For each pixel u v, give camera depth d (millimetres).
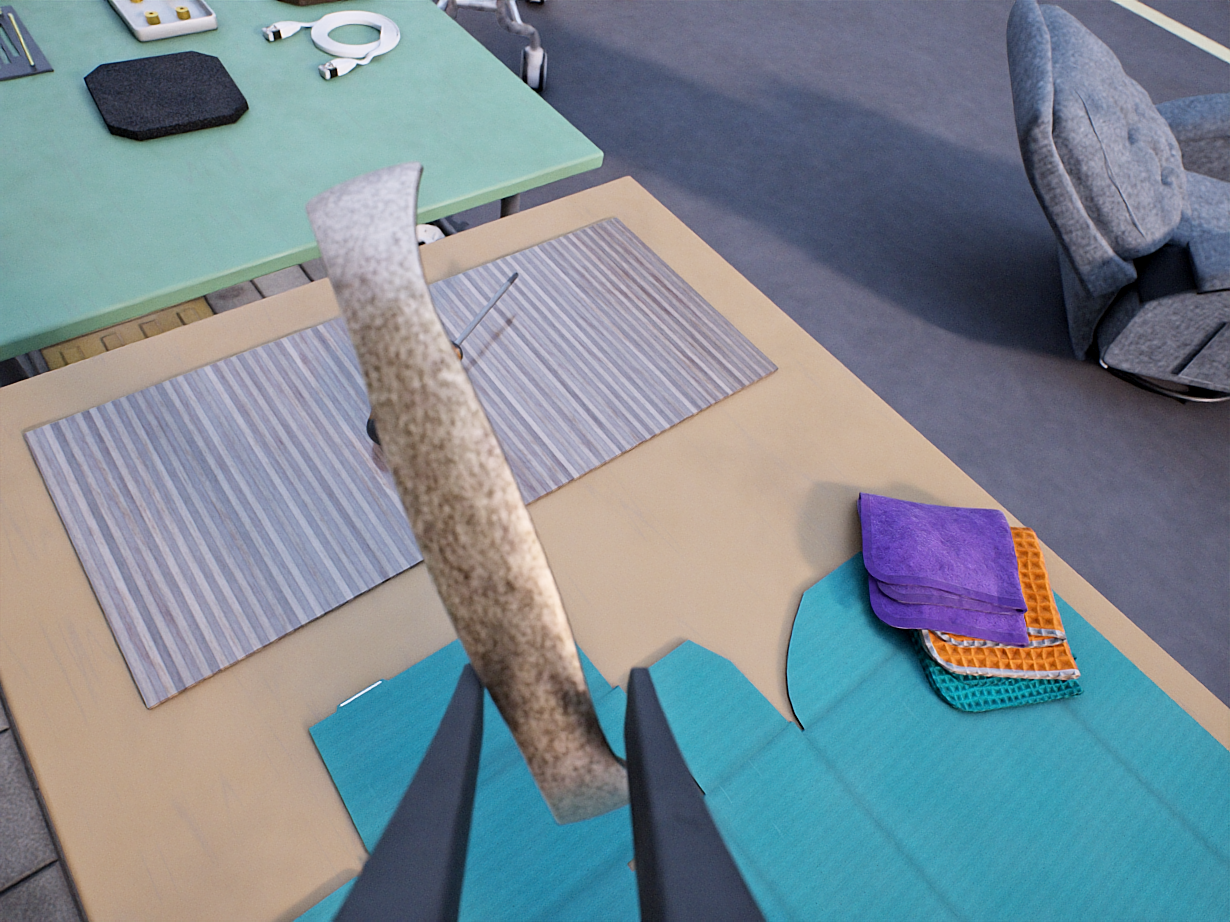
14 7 794
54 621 441
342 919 99
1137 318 1585
